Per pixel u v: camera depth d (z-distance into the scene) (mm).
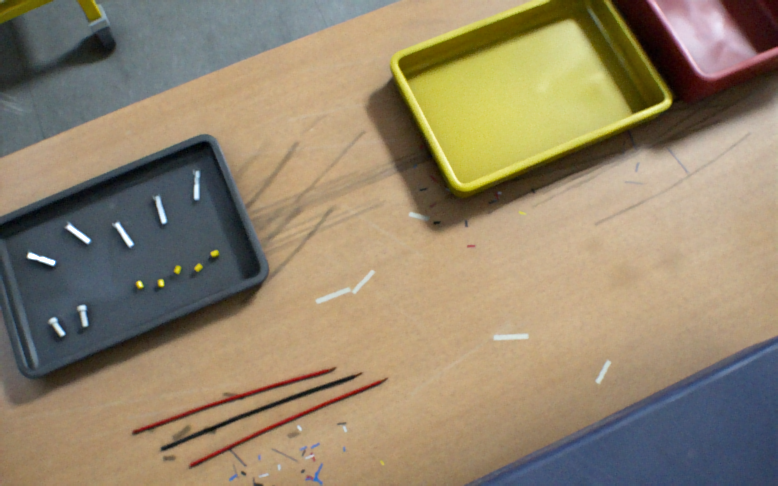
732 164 452
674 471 330
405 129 459
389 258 434
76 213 440
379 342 419
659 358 416
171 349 418
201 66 1443
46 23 1476
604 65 470
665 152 455
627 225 440
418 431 404
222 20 1475
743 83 470
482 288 429
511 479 330
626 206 444
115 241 434
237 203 430
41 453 400
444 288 429
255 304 426
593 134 436
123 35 1466
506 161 449
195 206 441
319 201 445
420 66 469
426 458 400
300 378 411
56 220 438
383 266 433
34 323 419
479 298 427
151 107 465
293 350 418
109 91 1427
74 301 423
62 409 408
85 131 460
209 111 463
